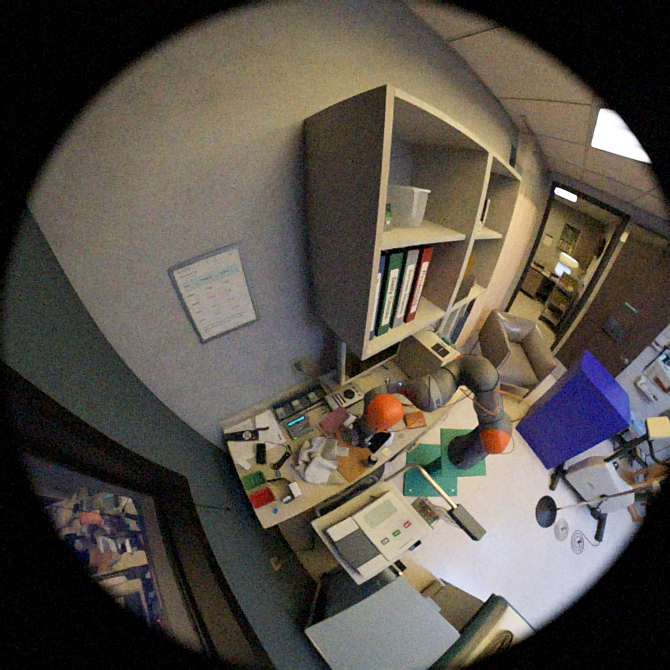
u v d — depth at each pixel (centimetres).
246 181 42.7
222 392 83.7
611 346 114.5
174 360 60.3
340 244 50.1
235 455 84.7
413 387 70.1
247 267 59.7
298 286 75.9
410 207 50.5
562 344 192.1
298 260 69.1
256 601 28.9
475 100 48.1
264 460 82.9
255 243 56.5
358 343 62.4
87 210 18.1
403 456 153.3
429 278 83.8
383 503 64.6
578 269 264.8
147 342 49.7
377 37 20.2
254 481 76.4
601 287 116.5
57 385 14.8
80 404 20.1
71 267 20.9
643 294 67.7
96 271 27.4
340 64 26.1
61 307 18.9
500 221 78.0
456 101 46.9
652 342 65.9
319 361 111.6
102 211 21.3
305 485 78.2
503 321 186.0
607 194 71.7
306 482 79.3
